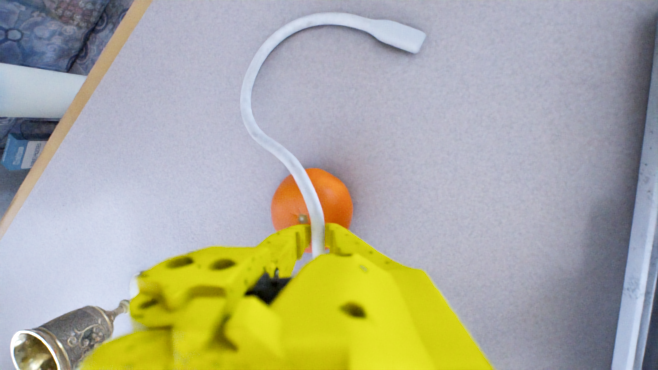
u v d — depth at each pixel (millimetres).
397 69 158
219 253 63
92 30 517
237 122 188
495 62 145
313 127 175
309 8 165
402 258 173
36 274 268
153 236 222
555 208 148
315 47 167
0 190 557
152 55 197
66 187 239
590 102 137
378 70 160
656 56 125
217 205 202
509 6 140
